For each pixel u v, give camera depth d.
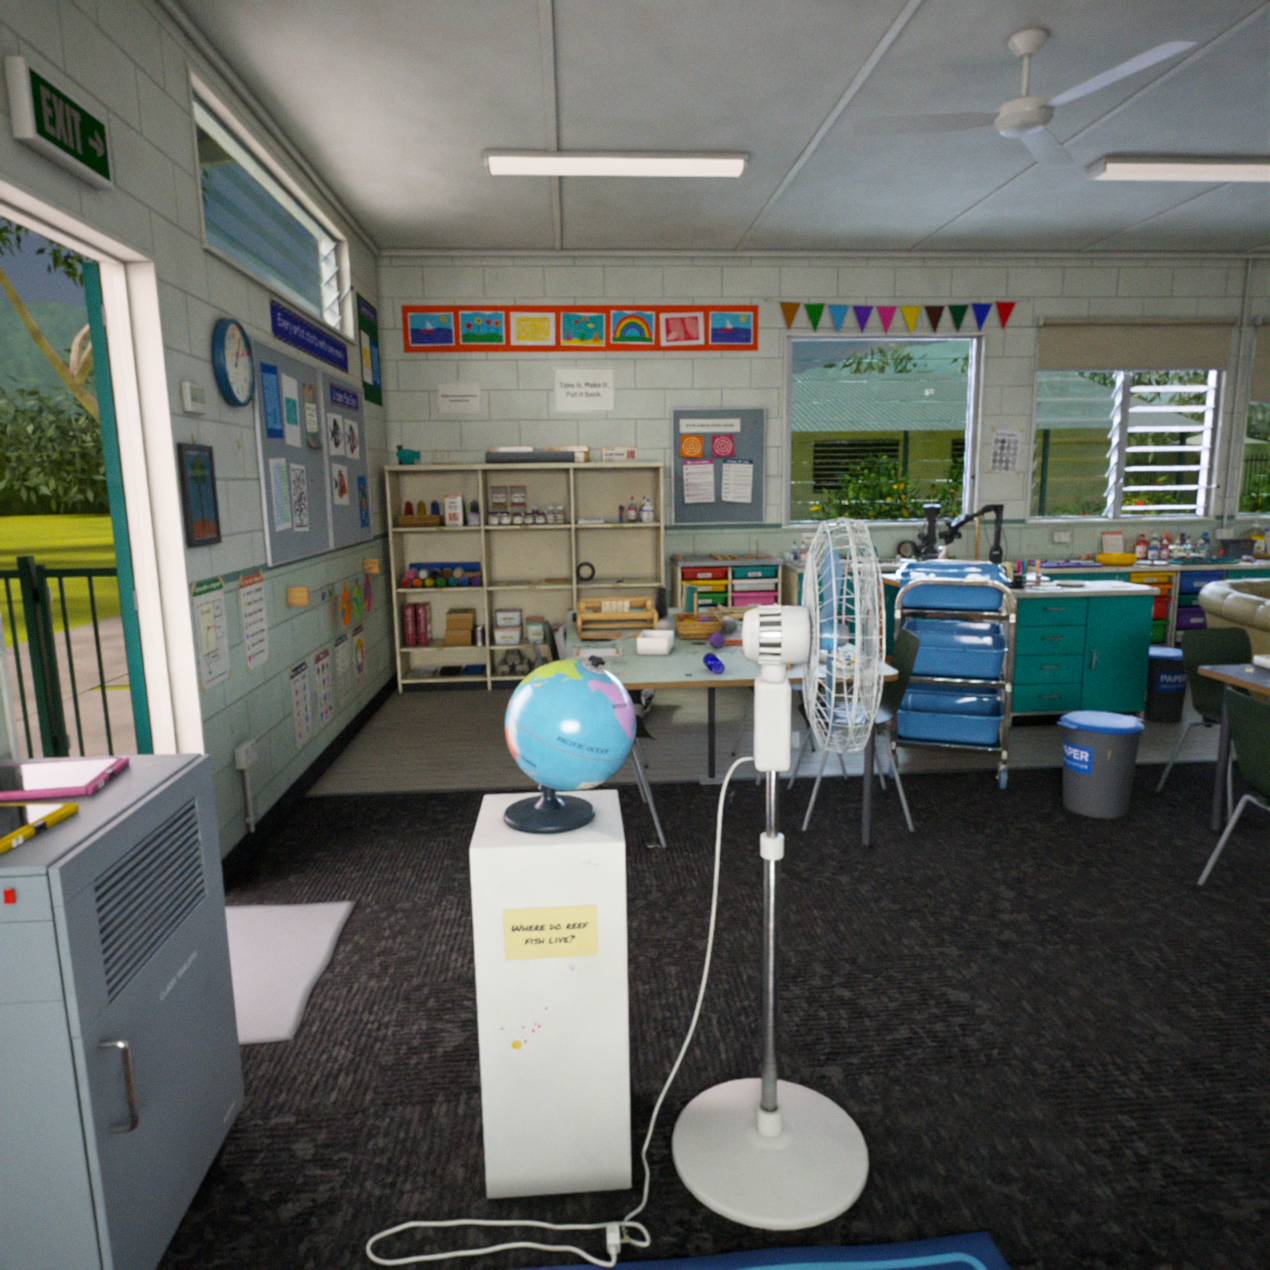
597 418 6.054
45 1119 1.261
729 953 2.578
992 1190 1.706
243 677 3.286
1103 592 4.717
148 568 2.777
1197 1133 1.845
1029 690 4.803
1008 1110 1.921
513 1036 1.648
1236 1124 1.869
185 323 2.870
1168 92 3.585
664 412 6.080
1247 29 3.087
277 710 3.649
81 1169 1.278
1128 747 3.486
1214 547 6.538
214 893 1.712
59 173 2.174
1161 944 2.591
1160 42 3.170
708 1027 2.229
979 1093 1.975
